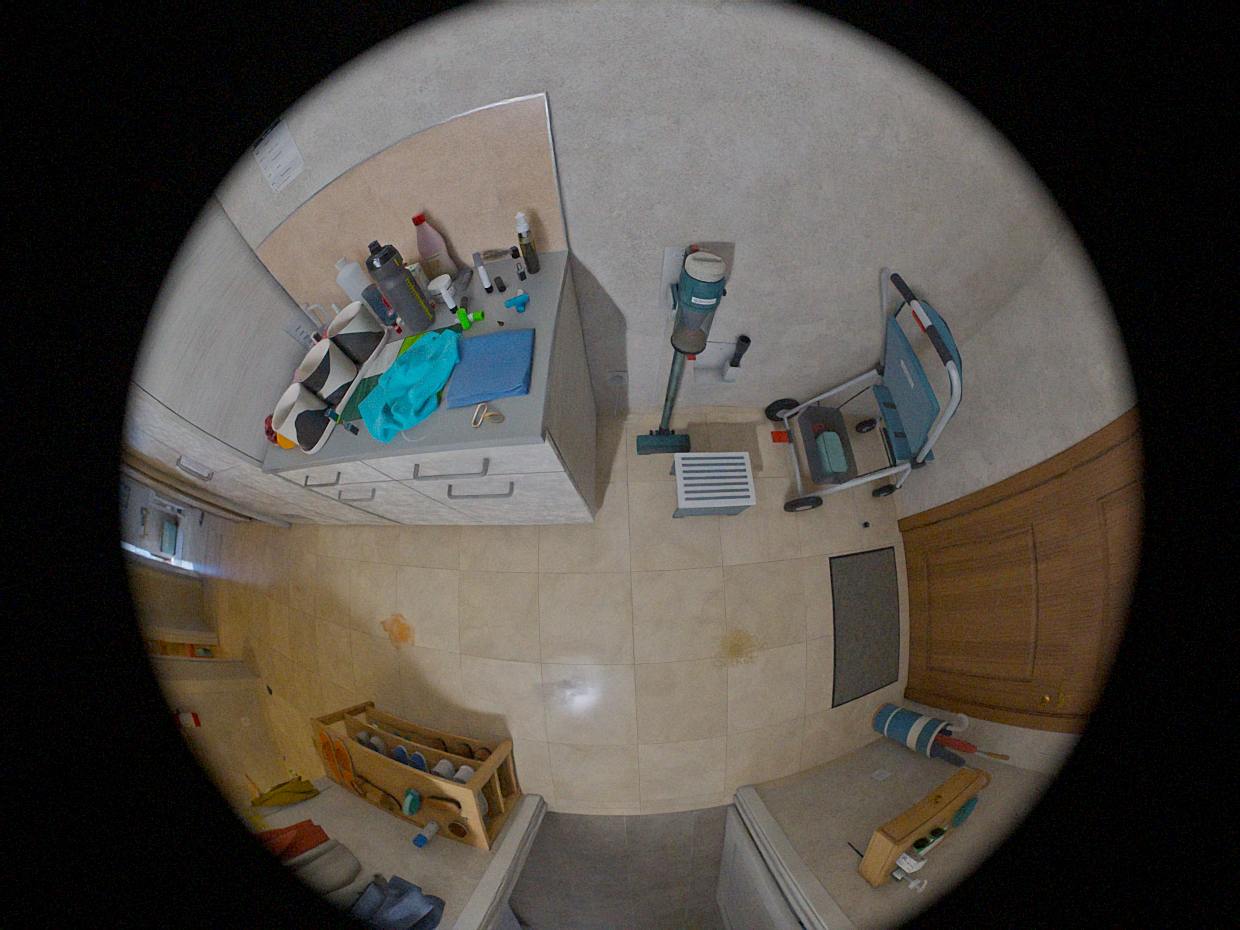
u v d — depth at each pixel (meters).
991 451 0.695
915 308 0.457
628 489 1.383
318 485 0.549
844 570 1.262
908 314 0.711
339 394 0.472
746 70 0.159
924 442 0.940
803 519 1.345
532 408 0.482
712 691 1.121
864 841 0.352
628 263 0.694
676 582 1.265
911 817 0.260
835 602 1.218
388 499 0.819
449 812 0.528
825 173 0.358
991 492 0.698
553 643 1.182
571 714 1.087
